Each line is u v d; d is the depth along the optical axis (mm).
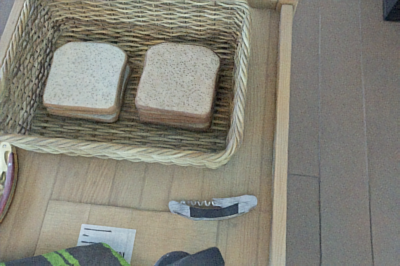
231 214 514
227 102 591
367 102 1532
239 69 547
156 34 643
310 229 1354
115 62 576
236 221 525
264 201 534
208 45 632
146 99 534
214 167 533
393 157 1440
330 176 1423
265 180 546
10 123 547
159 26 627
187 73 547
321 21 1692
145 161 551
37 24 598
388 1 1650
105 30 651
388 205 1374
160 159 516
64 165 569
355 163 1438
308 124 1507
